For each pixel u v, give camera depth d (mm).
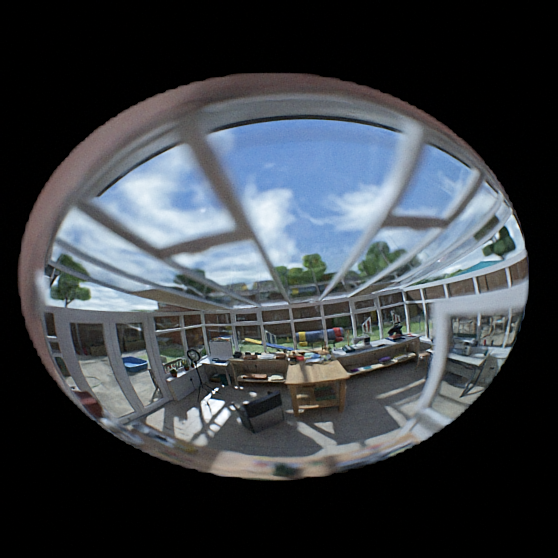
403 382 1437
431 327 3582
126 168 1089
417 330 3894
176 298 2153
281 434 870
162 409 1119
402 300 7177
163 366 1932
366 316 7347
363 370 2199
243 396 1995
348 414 1102
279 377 2482
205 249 797
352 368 2423
